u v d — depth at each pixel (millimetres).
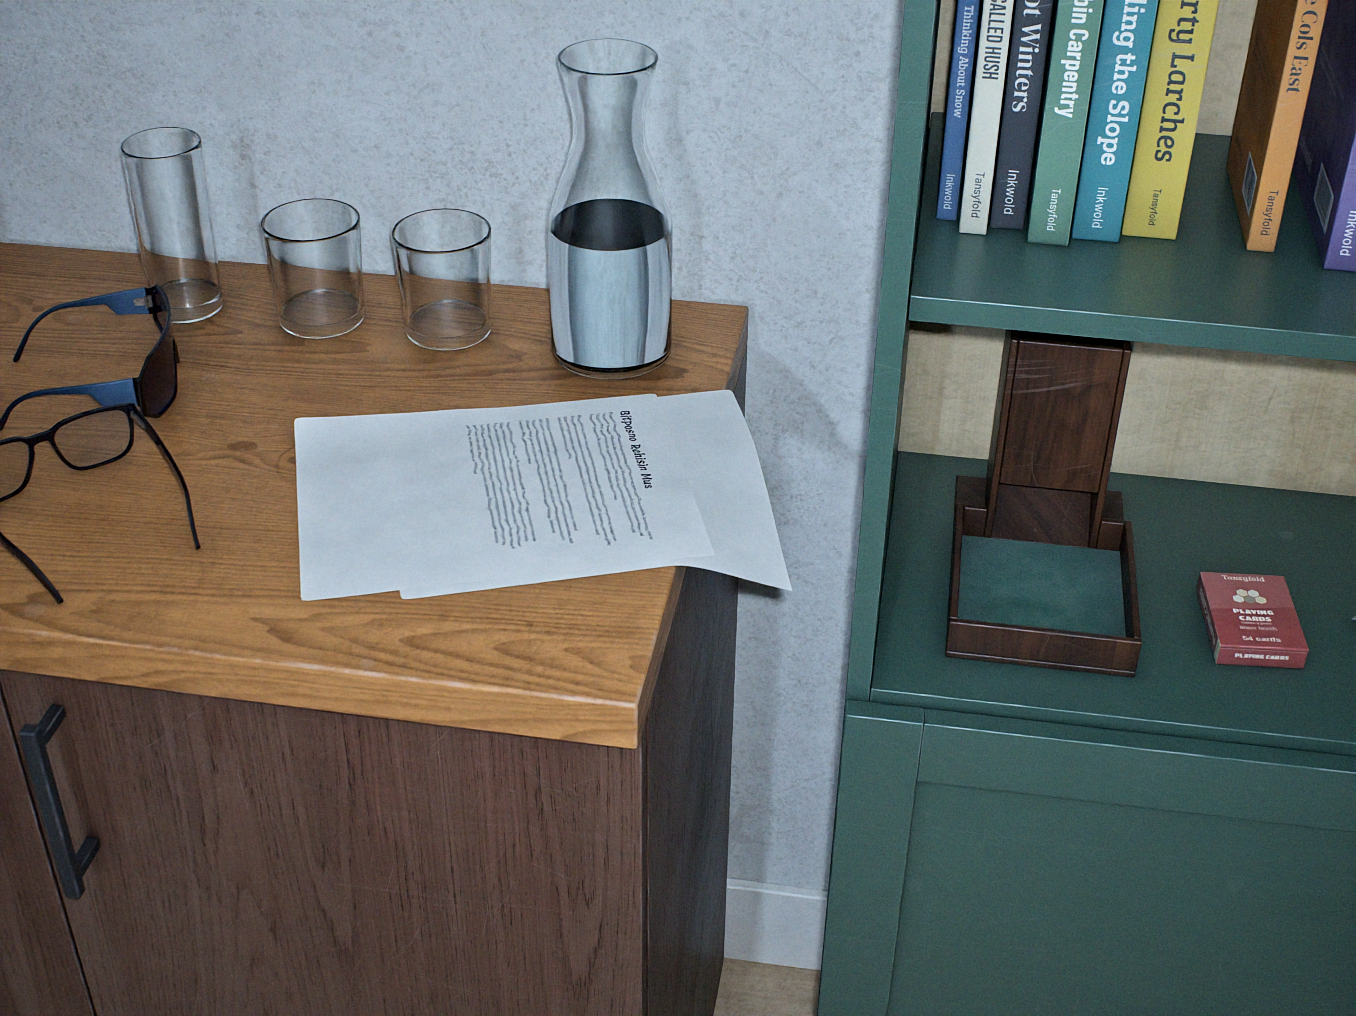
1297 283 1114
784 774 1810
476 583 1159
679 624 1231
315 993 1313
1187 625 1327
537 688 1074
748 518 1254
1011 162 1143
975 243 1153
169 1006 1354
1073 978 1384
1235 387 1434
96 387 1280
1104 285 1106
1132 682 1271
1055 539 1402
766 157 1423
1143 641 1310
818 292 1485
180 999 1346
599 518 1222
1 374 1375
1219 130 1313
